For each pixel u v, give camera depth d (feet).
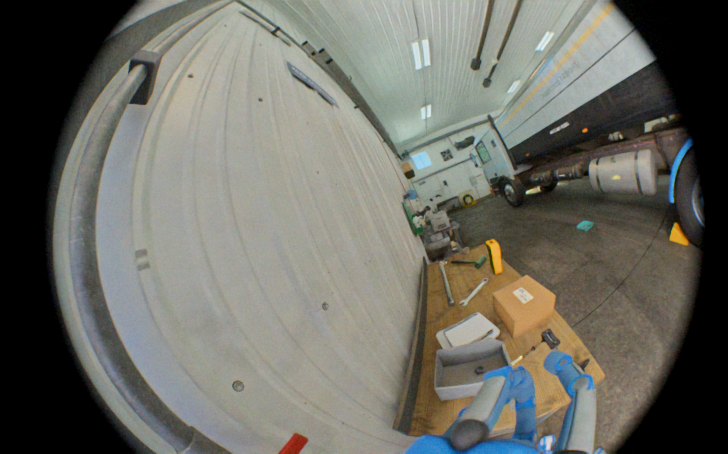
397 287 2.213
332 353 0.774
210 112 0.419
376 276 1.763
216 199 0.495
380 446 0.413
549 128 3.803
